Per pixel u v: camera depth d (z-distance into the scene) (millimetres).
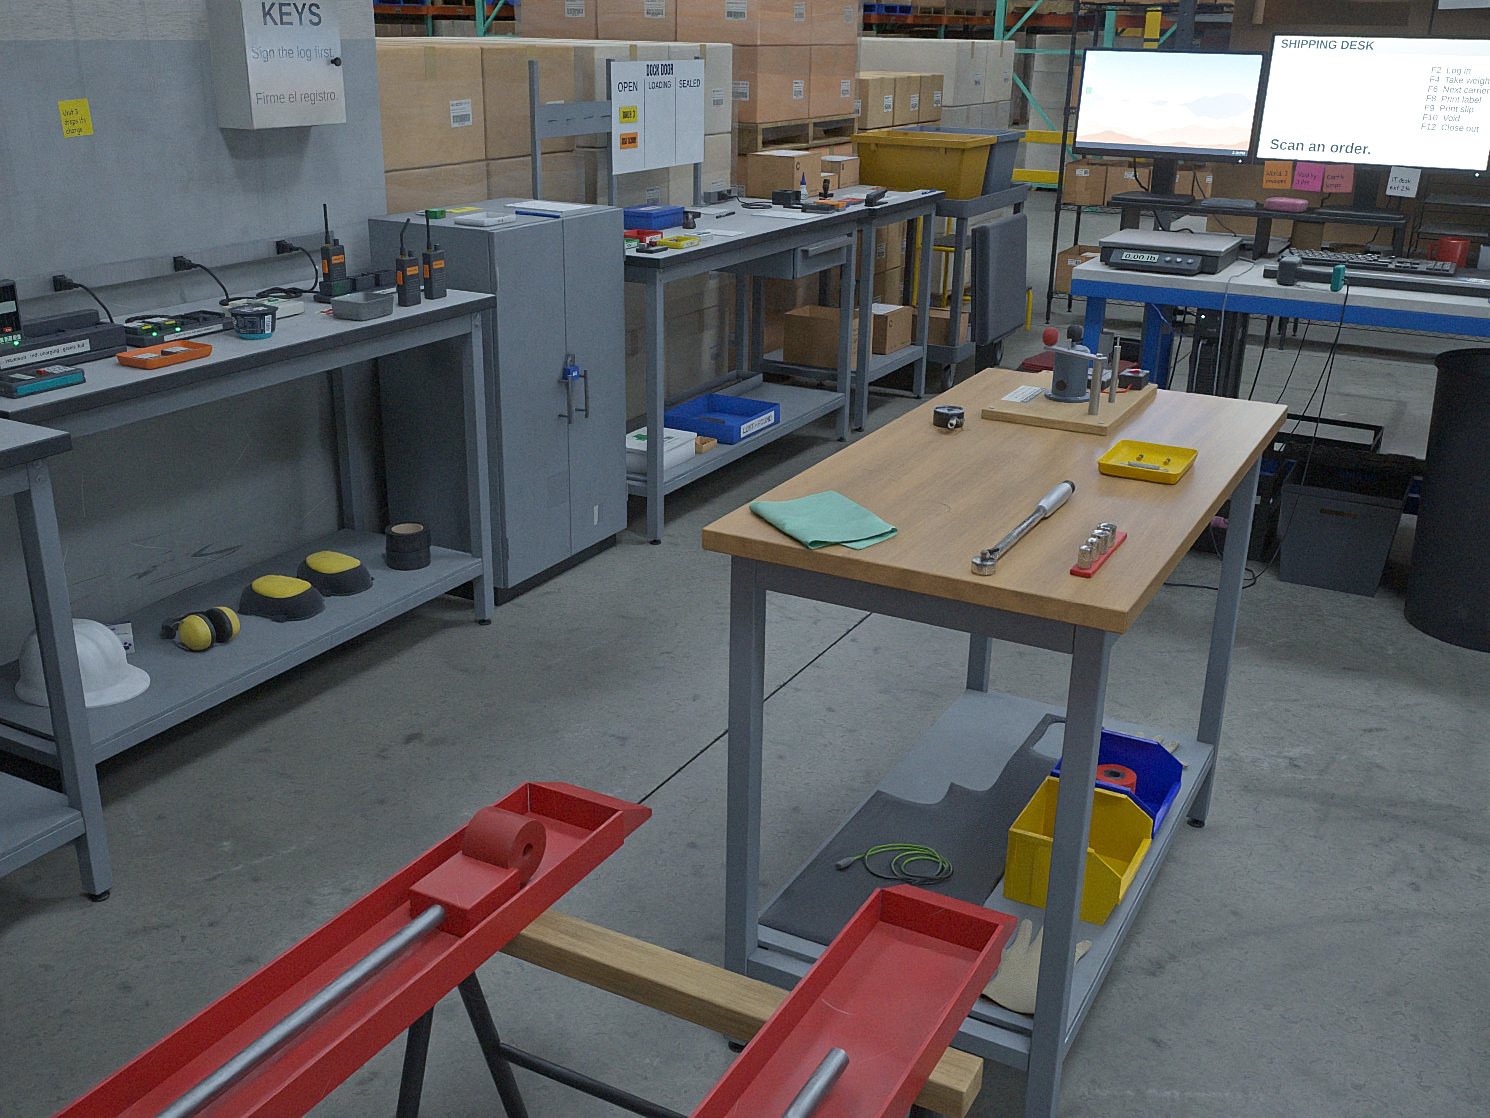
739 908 2264
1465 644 3968
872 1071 1511
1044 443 2489
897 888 1778
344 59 3862
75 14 3148
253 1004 1575
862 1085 1491
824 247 5232
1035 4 12843
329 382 4032
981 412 2636
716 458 4878
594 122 4767
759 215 5211
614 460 4455
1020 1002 2174
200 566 3743
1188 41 4583
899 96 7285
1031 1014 2152
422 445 4073
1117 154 4386
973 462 2373
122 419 2812
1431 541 3993
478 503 3868
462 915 1702
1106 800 2527
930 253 6258
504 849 1772
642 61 4949
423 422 4045
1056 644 1874
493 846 1779
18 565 3272
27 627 3322
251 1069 1465
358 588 3667
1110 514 2133
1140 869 2530
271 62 3499
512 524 4045
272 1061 1509
